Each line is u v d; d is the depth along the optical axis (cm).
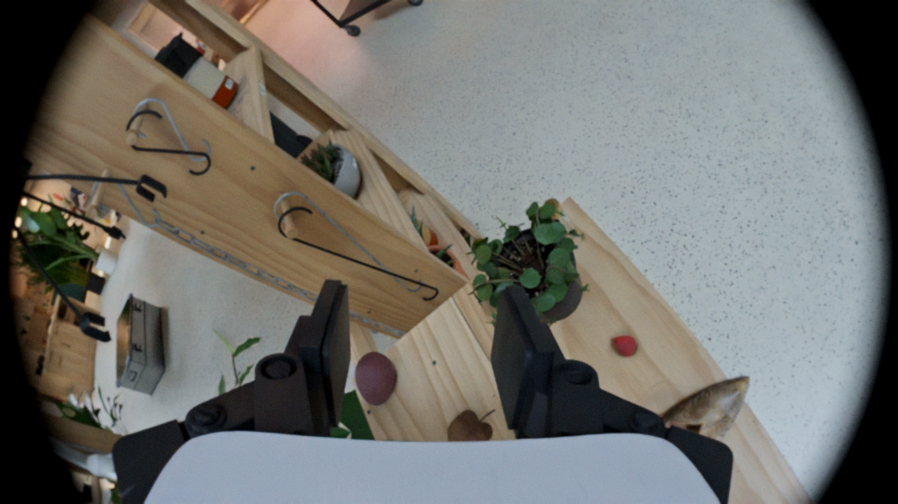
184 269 313.2
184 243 48.6
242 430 8.0
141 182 24.8
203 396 224.9
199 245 45.3
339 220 58.5
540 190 150.7
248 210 50.4
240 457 5.7
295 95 97.8
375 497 5.3
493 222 156.6
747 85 117.2
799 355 82.7
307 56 343.1
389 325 80.7
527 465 6.2
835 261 83.5
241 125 42.8
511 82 181.5
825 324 80.4
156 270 366.6
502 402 12.6
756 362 89.8
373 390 56.1
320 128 107.8
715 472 7.3
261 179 48.4
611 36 160.6
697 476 5.8
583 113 153.3
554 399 8.9
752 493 30.2
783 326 88.4
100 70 28.9
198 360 243.3
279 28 466.3
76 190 581.6
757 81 115.1
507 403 12.0
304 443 6.3
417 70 227.2
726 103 120.4
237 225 51.0
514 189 157.2
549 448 6.7
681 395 39.4
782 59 110.7
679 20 143.6
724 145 116.5
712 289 104.8
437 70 216.5
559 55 172.5
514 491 5.6
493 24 208.6
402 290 75.2
